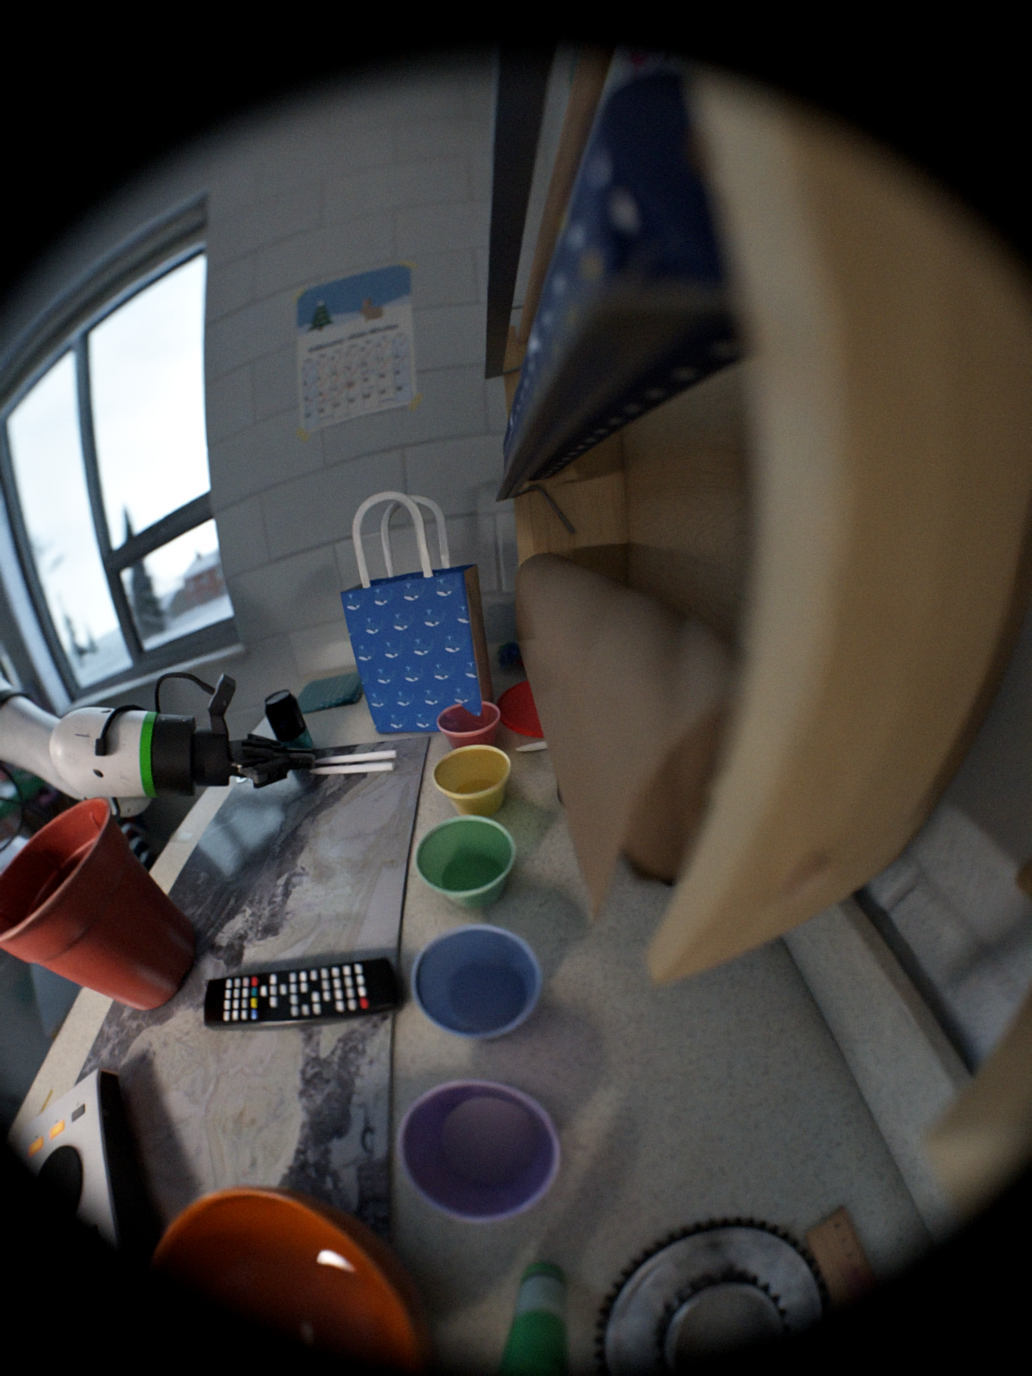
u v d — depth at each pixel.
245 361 0.379
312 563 0.712
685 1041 0.150
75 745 0.150
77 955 0.068
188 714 0.832
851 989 0.114
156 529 0.611
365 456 0.610
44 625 0.556
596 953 0.227
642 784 0.102
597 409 0.139
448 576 0.410
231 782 0.428
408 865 0.314
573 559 0.514
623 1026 0.170
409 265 0.334
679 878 0.140
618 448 0.427
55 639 0.620
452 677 0.480
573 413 0.095
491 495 0.705
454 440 0.626
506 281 0.142
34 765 0.143
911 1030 0.061
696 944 0.090
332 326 0.395
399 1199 0.060
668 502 0.354
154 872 0.251
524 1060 0.154
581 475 0.447
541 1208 0.061
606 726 0.133
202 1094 0.077
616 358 0.051
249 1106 0.085
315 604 0.764
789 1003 0.150
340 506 0.657
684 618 0.148
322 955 0.215
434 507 0.437
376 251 0.291
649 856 0.121
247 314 0.301
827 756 0.052
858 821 0.072
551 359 0.051
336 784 0.421
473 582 0.458
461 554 0.767
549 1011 0.187
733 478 0.229
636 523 0.457
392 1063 0.146
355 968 0.196
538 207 0.257
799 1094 0.089
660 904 0.258
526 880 0.297
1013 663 0.056
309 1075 0.121
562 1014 0.185
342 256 0.278
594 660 0.160
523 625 0.419
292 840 0.331
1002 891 0.052
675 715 0.100
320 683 0.742
